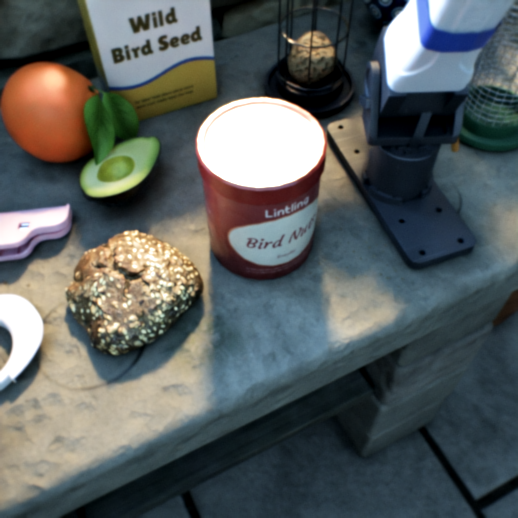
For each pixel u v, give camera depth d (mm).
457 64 433
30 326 490
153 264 494
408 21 439
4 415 462
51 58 725
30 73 554
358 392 955
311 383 514
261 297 524
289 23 768
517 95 585
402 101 485
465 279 535
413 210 565
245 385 476
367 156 608
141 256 497
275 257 507
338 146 617
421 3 407
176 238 563
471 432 1247
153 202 590
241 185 434
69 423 458
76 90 561
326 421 1263
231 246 504
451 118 521
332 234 565
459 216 561
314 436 1244
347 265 544
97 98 574
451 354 915
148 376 481
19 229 546
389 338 522
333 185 602
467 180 605
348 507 1161
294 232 490
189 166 619
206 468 886
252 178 439
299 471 1202
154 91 638
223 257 529
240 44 742
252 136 465
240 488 1183
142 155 579
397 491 1178
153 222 575
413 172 537
